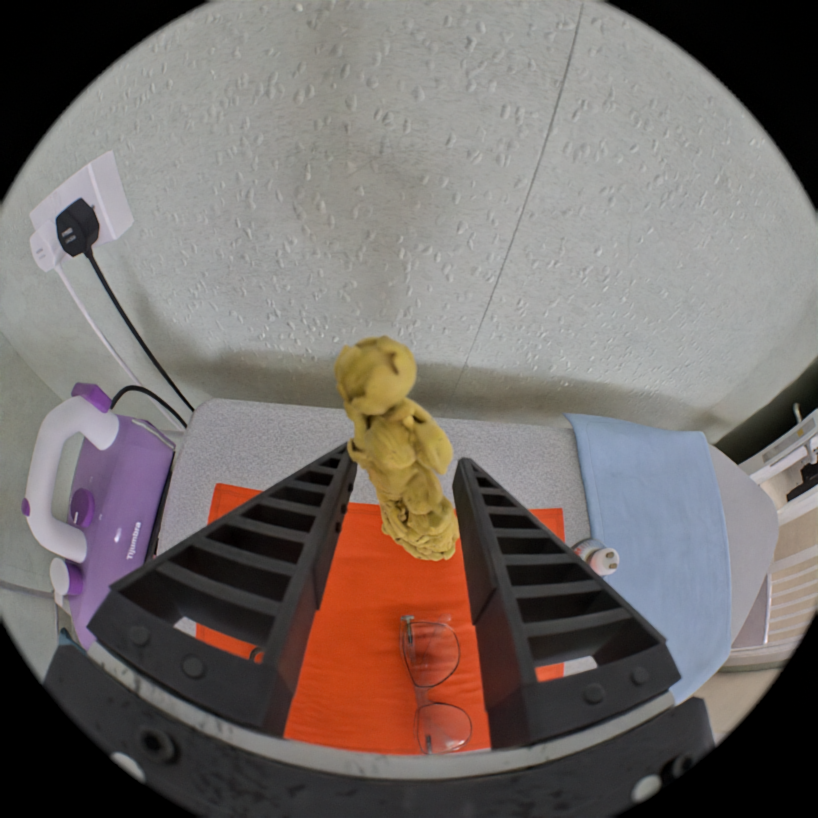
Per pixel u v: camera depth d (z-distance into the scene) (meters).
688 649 0.168
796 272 0.100
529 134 0.128
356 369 0.059
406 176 0.168
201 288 0.248
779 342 0.201
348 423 0.284
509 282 0.244
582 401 0.401
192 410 0.383
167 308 0.265
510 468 0.277
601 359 0.319
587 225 0.181
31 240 0.079
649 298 0.228
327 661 0.179
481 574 0.069
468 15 0.055
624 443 0.297
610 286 0.228
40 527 0.090
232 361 0.355
